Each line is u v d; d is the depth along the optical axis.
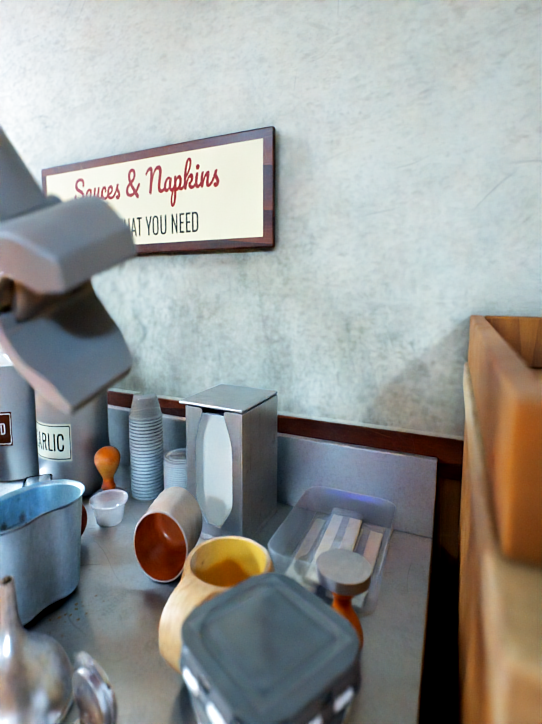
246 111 0.769
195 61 0.806
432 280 0.658
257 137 0.749
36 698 0.382
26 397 0.881
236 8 0.759
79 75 0.936
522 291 0.607
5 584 0.404
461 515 0.602
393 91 0.658
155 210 0.860
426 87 0.637
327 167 0.714
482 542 0.216
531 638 0.143
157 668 0.451
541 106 0.578
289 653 0.300
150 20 0.842
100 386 0.332
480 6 0.598
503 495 0.187
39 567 0.512
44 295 0.326
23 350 0.325
